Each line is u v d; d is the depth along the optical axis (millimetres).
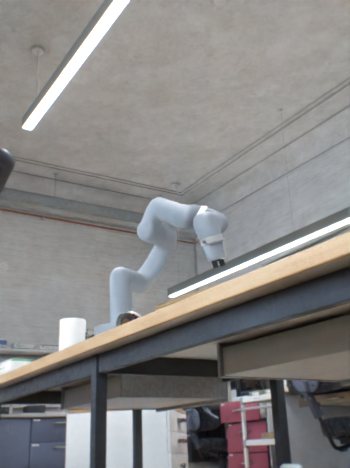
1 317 6101
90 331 6538
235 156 6287
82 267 6739
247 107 5420
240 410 4869
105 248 6966
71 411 3720
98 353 1974
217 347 1862
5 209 6408
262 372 1789
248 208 6825
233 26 4383
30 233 6537
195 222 1995
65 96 5151
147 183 6869
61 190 6833
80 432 3672
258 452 5622
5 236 6380
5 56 4620
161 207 2101
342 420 3982
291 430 4490
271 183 6541
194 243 7576
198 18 4289
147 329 1623
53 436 5377
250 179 6765
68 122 5552
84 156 6193
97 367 1949
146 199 7274
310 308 1176
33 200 6268
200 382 2553
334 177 5748
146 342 1707
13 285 6265
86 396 2647
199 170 6599
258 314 1306
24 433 5256
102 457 1870
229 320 1391
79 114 5429
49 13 4193
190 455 6109
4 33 4374
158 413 3644
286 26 4408
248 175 6729
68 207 6463
